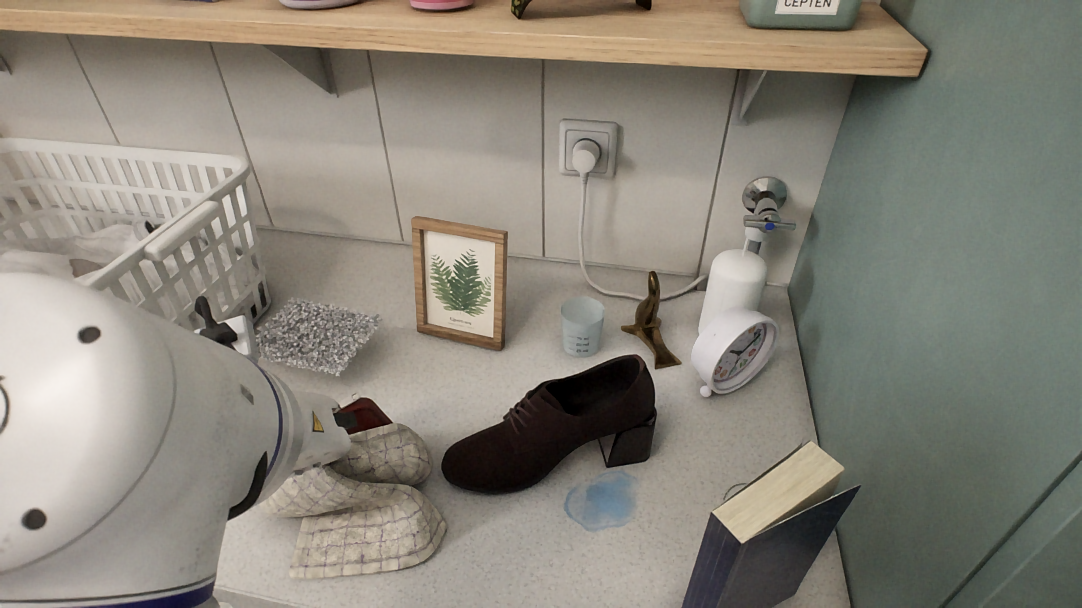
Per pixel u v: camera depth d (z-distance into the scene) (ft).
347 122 2.935
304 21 2.016
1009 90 1.269
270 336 2.384
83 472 0.586
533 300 2.902
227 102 3.014
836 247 2.287
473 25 1.948
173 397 0.679
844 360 2.046
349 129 2.958
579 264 3.146
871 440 1.742
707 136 2.594
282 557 1.866
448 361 2.565
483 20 2.002
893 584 1.503
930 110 1.631
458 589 1.779
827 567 1.820
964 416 1.281
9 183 2.815
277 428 1.020
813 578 1.794
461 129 2.825
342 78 2.795
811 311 2.511
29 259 2.296
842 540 1.867
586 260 3.141
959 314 1.352
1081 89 1.050
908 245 1.660
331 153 3.069
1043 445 1.031
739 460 2.137
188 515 0.763
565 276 3.060
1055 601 1.098
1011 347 1.151
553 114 2.682
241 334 1.357
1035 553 1.031
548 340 2.666
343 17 2.058
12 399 0.595
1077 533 0.977
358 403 1.989
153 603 0.717
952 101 1.513
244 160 2.528
